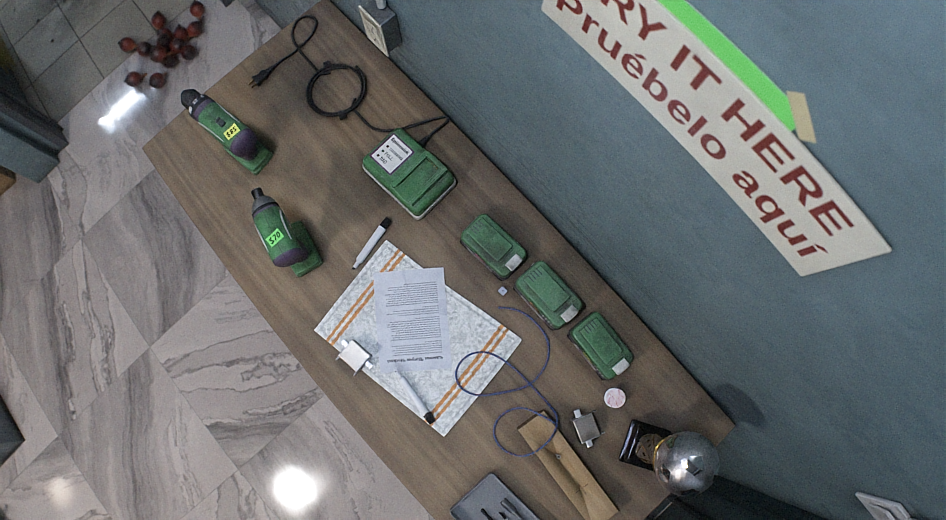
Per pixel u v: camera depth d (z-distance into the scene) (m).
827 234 0.480
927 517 0.638
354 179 1.246
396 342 1.164
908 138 0.337
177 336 2.076
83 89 2.325
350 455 1.974
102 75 2.338
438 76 1.130
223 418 2.007
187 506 1.935
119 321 2.092
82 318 2.097
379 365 1.156
